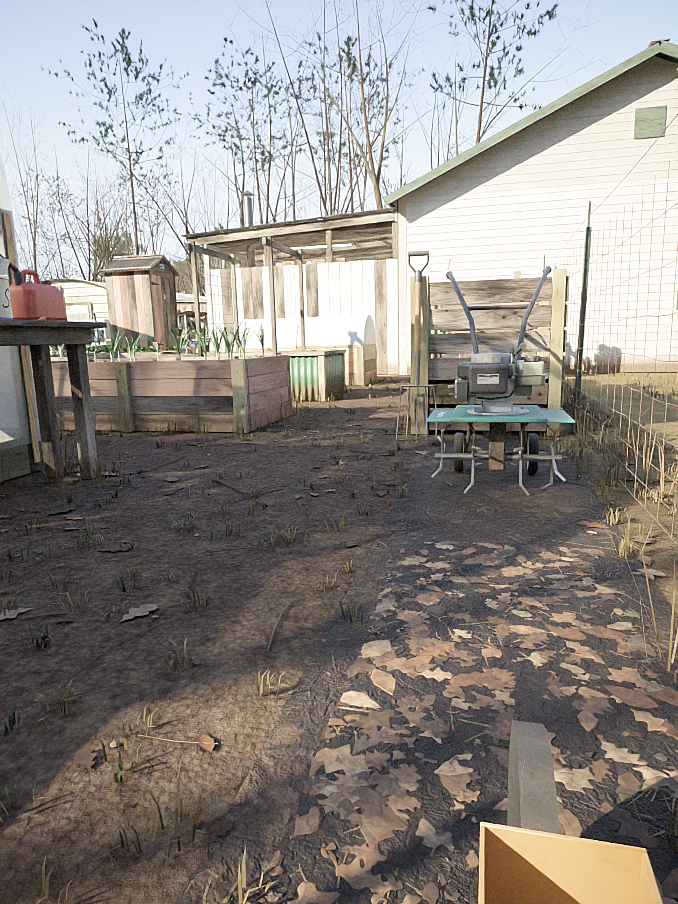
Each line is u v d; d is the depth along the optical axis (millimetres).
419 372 3656
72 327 2567
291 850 725
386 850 720
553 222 8974
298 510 2206
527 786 481
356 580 1542
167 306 11547
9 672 1158
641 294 8882
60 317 2635
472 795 803
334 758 880
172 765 889
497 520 2000
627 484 2456
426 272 9550
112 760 904
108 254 39481
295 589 1508
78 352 2693
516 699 1012
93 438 2808
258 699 1050
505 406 2248
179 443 3762
